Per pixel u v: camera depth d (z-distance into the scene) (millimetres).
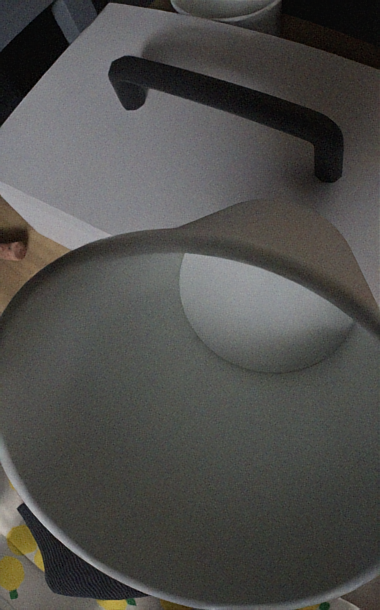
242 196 270
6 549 330
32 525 328
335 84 282
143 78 265
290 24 437
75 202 290
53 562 308
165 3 483
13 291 400
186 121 295
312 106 280
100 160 298
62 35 893
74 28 540
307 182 265
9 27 460
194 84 252
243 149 280
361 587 275
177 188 280
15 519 335
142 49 325
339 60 287
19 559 325
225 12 402
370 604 268
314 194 262
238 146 281
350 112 274
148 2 658
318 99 281
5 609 313
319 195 261
